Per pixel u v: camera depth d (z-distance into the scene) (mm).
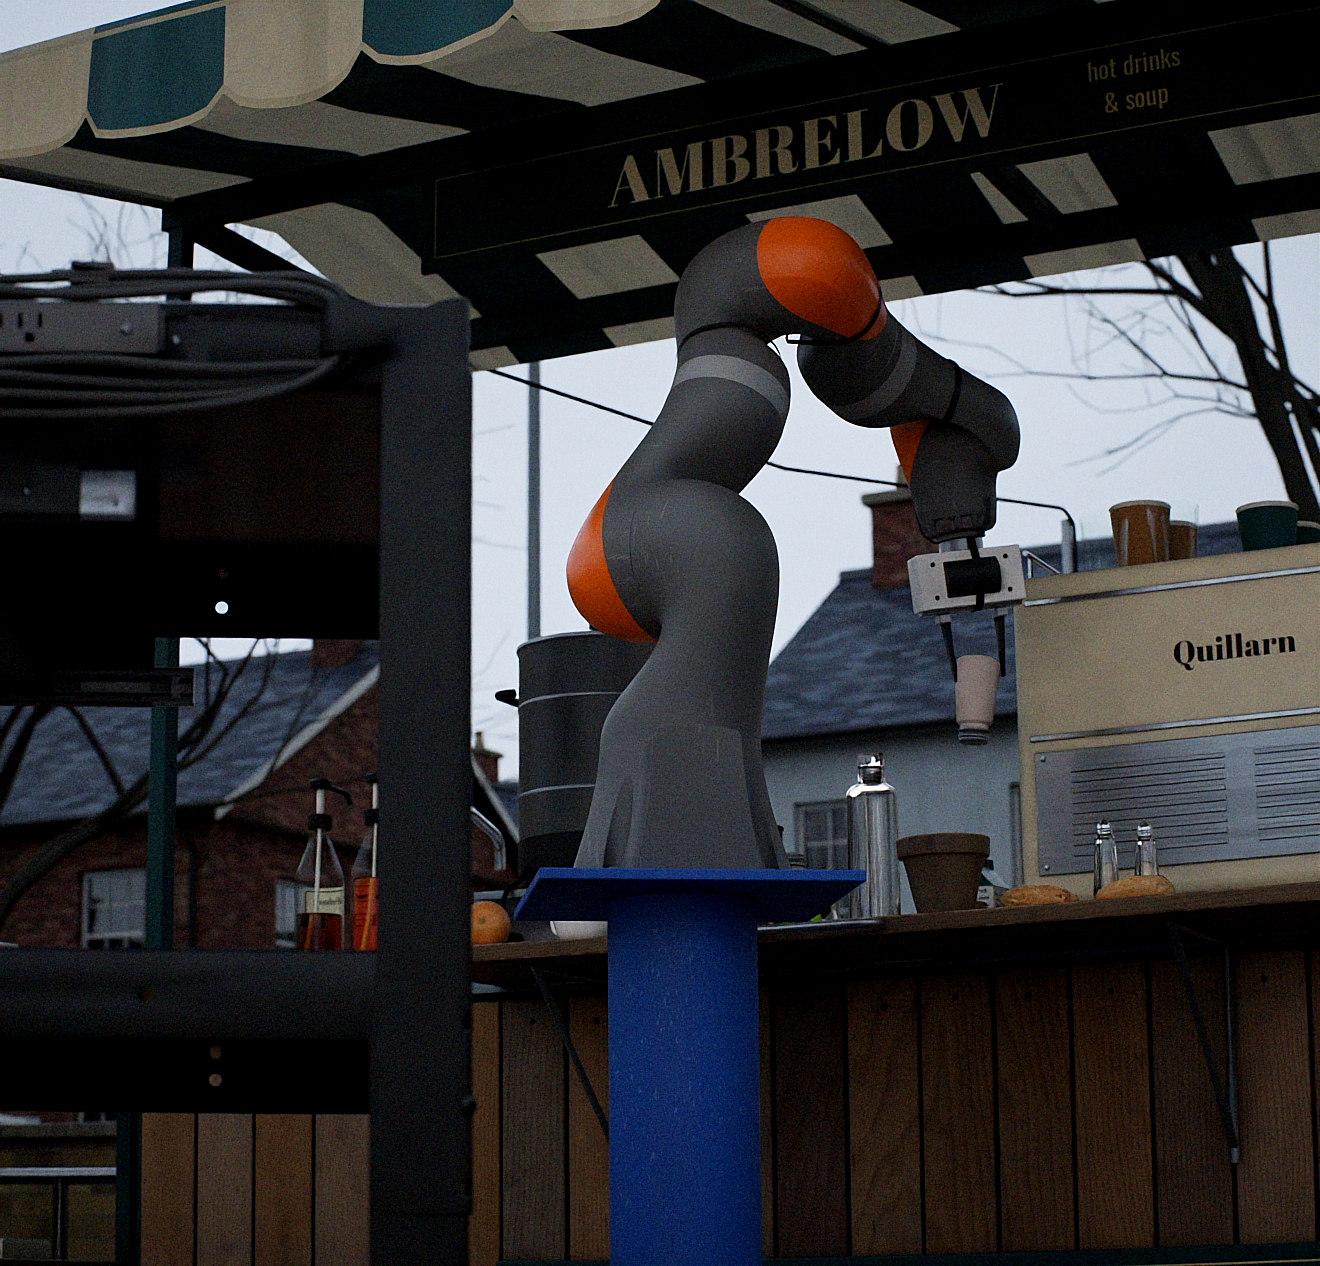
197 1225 4052
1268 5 3685
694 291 3257
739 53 3935
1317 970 3401
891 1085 3621
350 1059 2124
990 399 3472
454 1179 1535
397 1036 1550
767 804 2962
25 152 3425
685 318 3236
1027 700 3753
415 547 1615
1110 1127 3477
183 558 2173
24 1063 2170
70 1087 2174
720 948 2892
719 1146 2844
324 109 3937
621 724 2957
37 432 1662
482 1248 3836
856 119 3931
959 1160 3558
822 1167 3639
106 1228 9080
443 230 4210
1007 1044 3561
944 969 3632
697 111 4066
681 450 3092
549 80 3942
